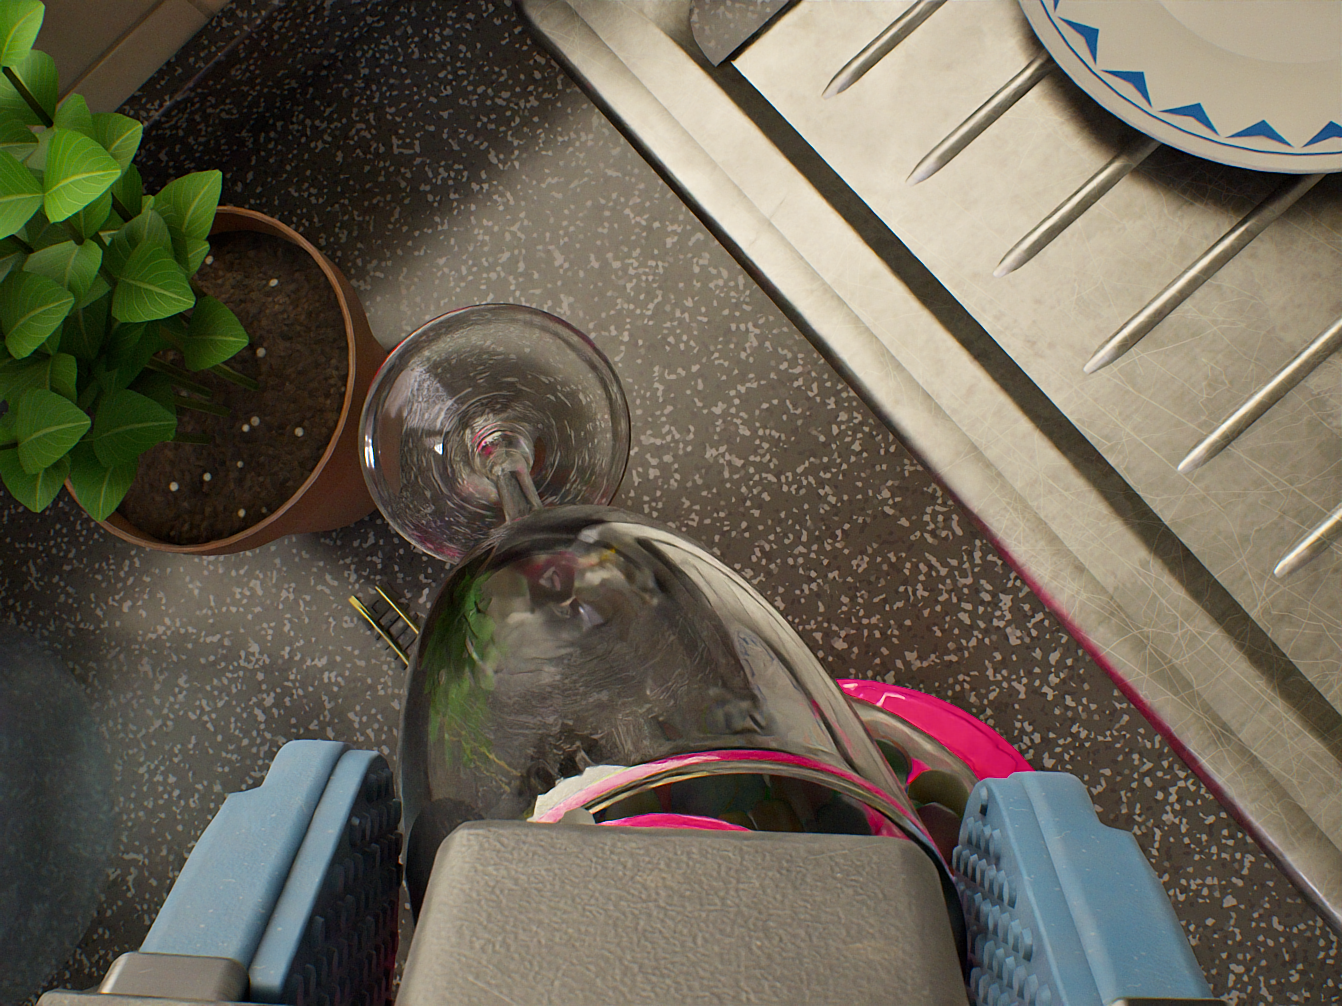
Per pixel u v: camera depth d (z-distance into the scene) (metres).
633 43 0.574
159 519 0.502
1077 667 0.507
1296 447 0.505
